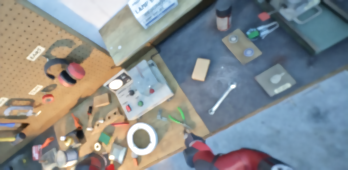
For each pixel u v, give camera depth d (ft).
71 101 4.253
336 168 4.257
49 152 4.626
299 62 2.608
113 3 2.555
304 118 4.651
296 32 2.551
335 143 4.323
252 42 2.928
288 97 2.609
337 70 2.406
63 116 4.769
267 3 2.772
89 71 3.398
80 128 4.389
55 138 4.795
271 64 2.764
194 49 3.363
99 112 4.215
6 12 1.872
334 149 4.316
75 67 2.758
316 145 4.474
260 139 5.025
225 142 5.419
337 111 4.383
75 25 2.599
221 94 3.037
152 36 2.368
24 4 1.916
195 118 3.178
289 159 4.676
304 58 2.586
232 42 3.002
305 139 4.585
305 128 4.614
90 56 3.040
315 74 2.507
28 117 3.888
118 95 3.757
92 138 4.205
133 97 3.579
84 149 4.272
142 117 3.670
